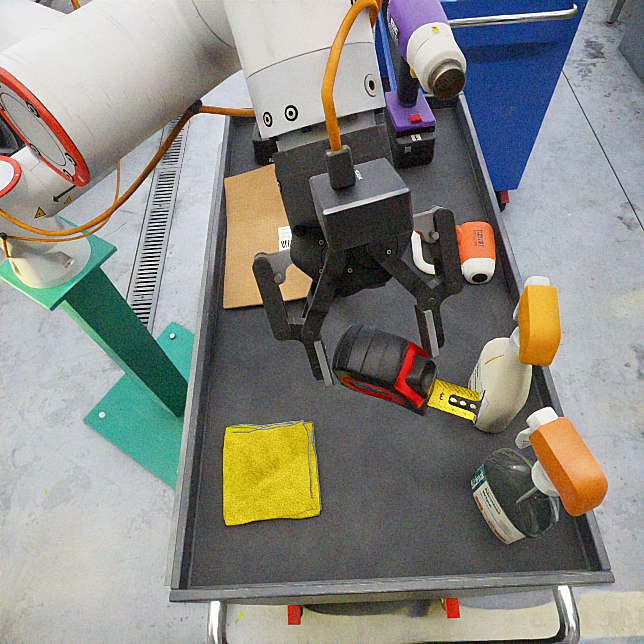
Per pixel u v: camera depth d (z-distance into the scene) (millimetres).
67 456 1562
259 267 308
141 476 1513
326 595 534
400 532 587
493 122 1624
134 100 287
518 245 1900
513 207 2006
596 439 1486
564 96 2366
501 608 1271
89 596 1346
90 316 1064
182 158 2300
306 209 284
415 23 703
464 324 733
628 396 1551
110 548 1408
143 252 2005
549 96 1548
